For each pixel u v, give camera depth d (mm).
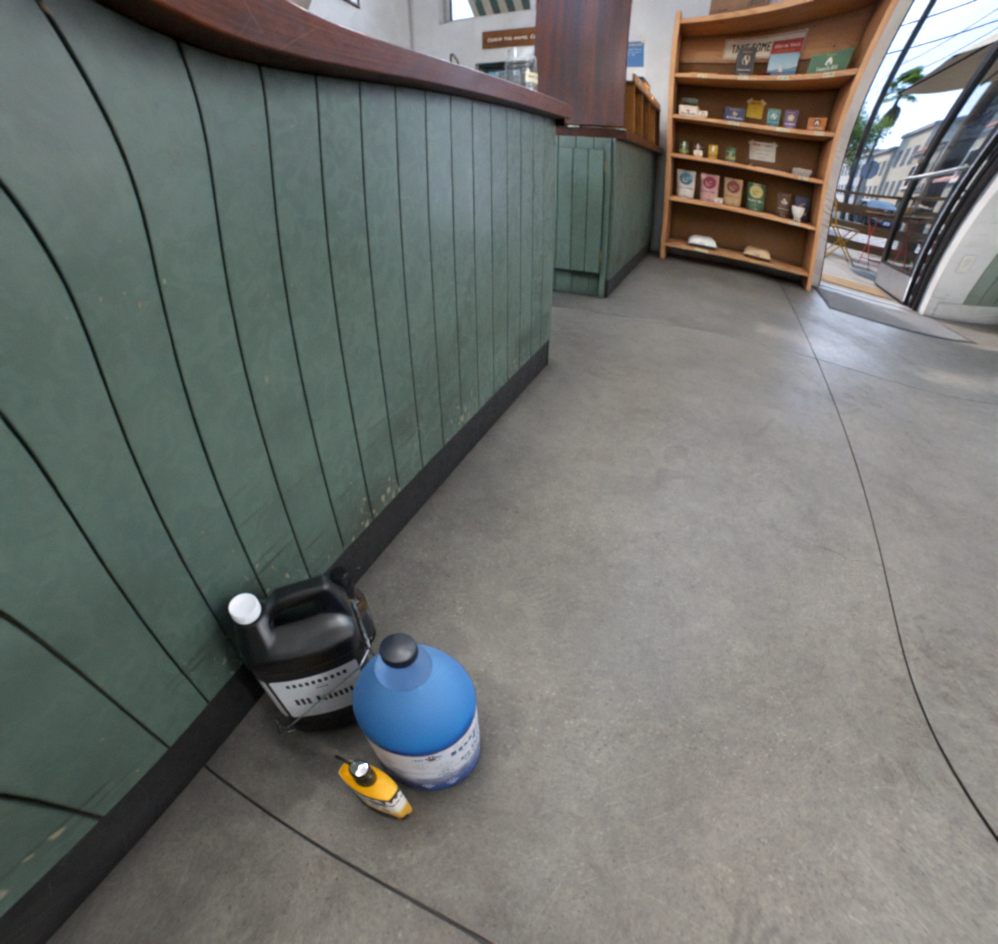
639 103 2313
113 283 361
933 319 2926
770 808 529
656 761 623
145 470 451
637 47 2878
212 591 577
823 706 653
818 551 969
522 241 1281
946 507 1064
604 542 1026
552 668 778
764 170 2811
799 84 2500
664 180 3451
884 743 584
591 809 566
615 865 491
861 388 1714
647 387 1628
